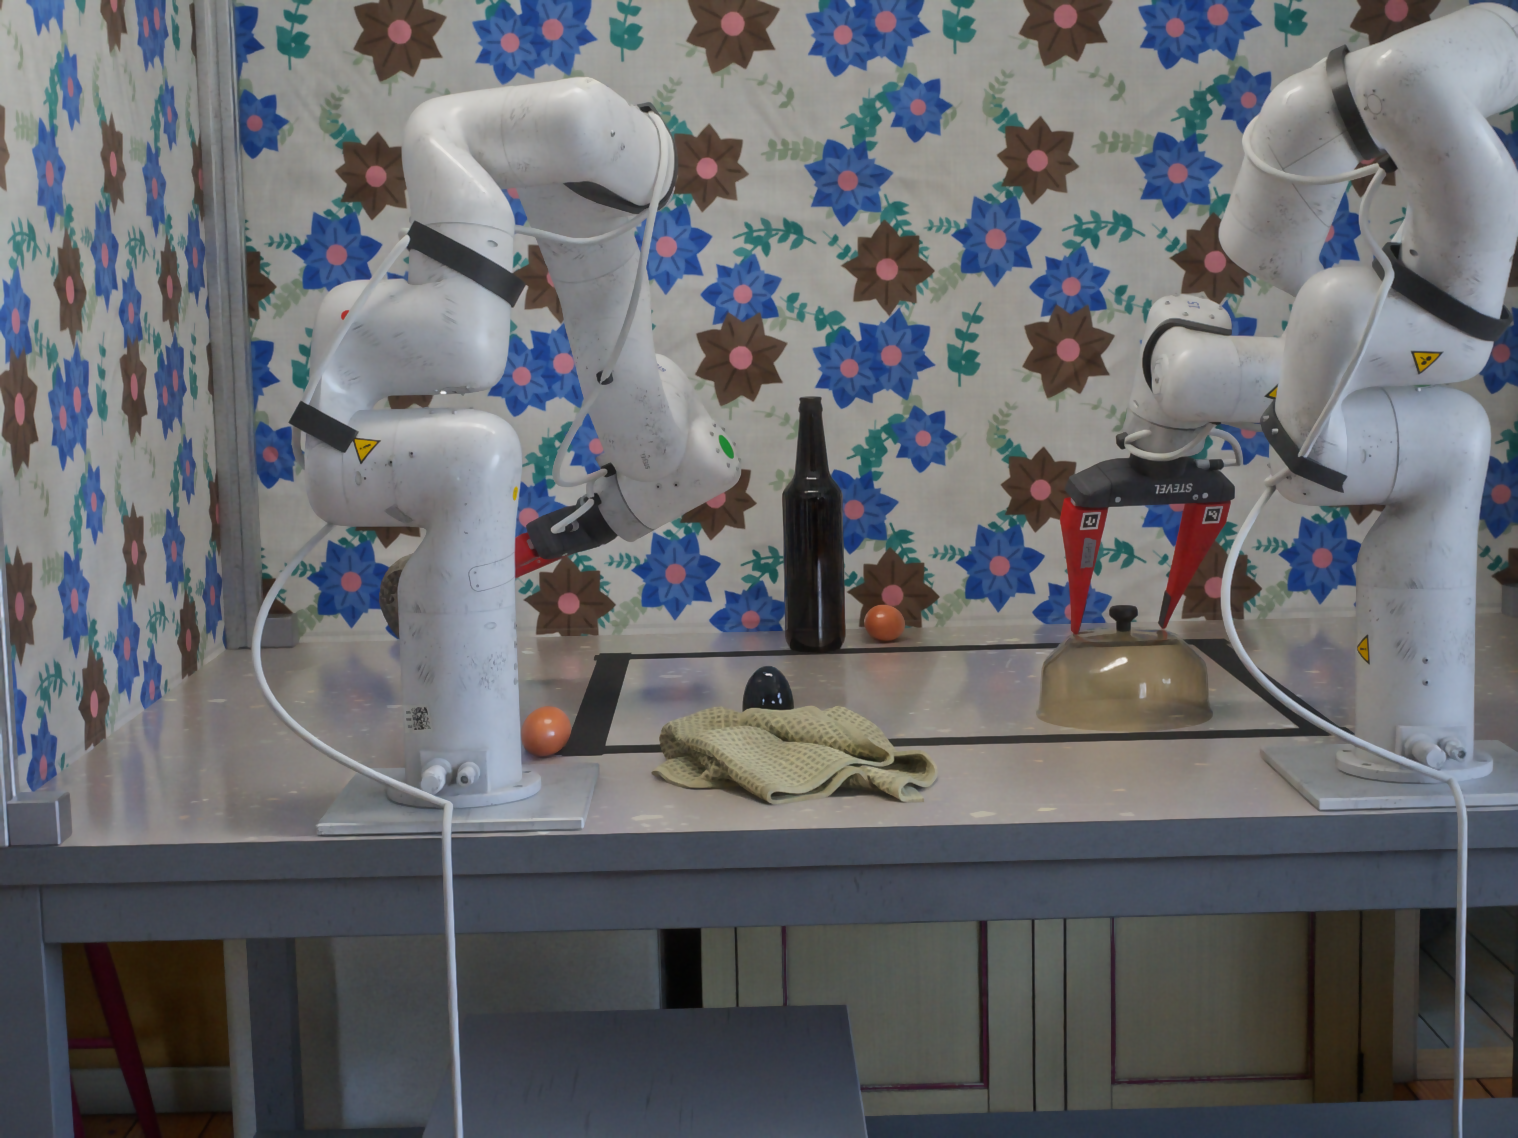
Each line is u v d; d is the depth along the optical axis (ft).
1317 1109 9.284
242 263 9.016
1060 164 9.084
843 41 9.019
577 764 6.689
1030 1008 10.290
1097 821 6.007
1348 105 5.993
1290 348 6.088
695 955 11.693
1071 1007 10.290
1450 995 13.169
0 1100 6.103
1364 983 10.282
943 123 9.061
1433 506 6.154
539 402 9.179
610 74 9.027
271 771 6.852
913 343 9.164
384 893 6.044
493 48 9.011
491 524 6.154
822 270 9.126
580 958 9.751
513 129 6.390
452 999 5.944
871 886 6.052
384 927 6.055
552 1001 9.774
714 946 10.250
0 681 5.961
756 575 9.270
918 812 6.146
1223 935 10.276
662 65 9.025
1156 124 9.068
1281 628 9.058
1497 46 5.812
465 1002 9.773
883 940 10.273
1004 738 7.077
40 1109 6.107
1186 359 6.586
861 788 6.431
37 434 6.764
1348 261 9.139
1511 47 5.841
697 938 11.714
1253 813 6.043
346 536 9.237
